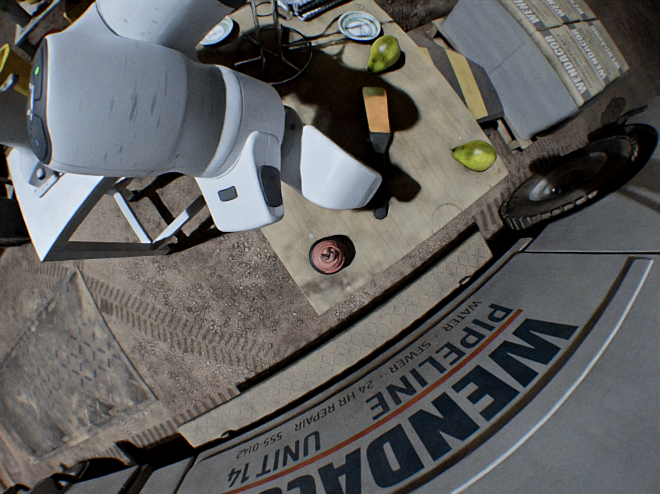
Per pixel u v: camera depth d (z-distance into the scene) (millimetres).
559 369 323
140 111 113
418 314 935
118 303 1215
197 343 1246
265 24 534
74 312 1175
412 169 542
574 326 370
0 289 1100
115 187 1037
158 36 131
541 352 385
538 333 432
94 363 1169
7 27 840
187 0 114
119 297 1218
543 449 225
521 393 342
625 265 363
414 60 558
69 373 1137
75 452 1085
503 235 1406
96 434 1130
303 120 529
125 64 100
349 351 909
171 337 1235
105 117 100
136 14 110
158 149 135
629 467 106
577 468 163
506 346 470
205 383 1235
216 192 214
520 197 1224
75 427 1107
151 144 129
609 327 295
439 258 1365
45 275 1166
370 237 528
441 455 332
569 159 1154
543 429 253
